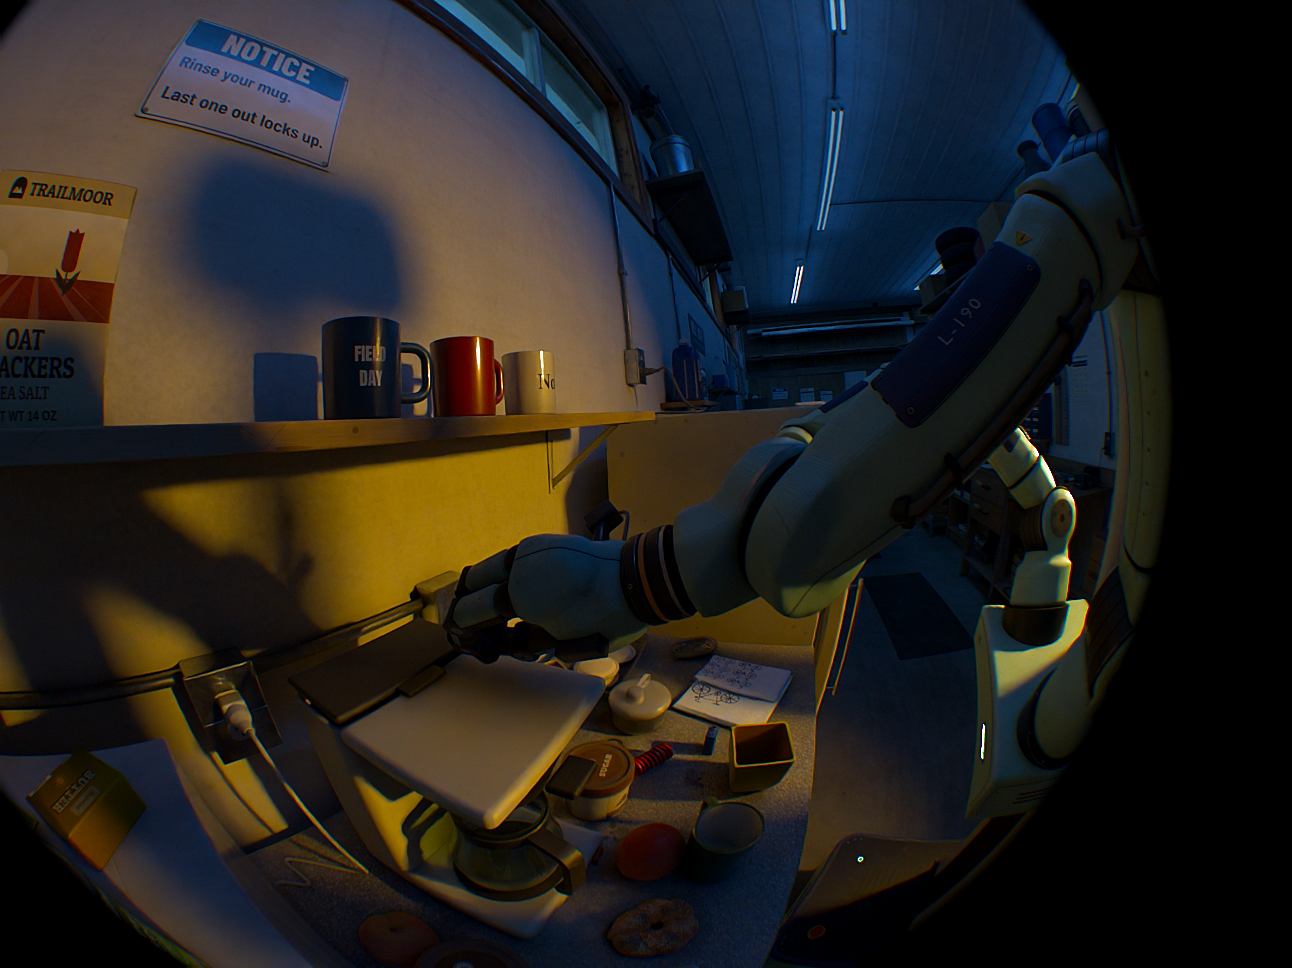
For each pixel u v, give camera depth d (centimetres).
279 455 40.5
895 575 215.5
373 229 52.5
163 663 24.1
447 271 65.5
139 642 22.5
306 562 41.8
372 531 50.5
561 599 21.5
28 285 10.5
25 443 8.0
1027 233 6.2
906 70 106.7
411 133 57.9
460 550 64.4
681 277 244.9
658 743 48.7
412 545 56.1
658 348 174.6
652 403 160.0
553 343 94.2
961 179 183.1
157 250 27.4
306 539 42.2
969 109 98.4
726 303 464.9
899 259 416.9
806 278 565.8
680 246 259.1
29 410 11.4
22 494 14.4
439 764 19.8
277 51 33.8
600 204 130.0
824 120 196.4
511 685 30.0
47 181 9.6
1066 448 77.5
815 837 52.0
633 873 21.8
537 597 21.7
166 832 7.2
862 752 80.6
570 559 21.9
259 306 38.6
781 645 68.8
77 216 13.2
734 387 353.7
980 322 9.1
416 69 57.7
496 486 73.5
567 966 10.0
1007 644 21.6
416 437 30.7
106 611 20.3
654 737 50.4
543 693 28.5
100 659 17.8
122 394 25.2
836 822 53.7
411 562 55.6
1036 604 19.3
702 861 20.2
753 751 38.3
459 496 65.2
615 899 19.8
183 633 27.2
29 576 13.3
